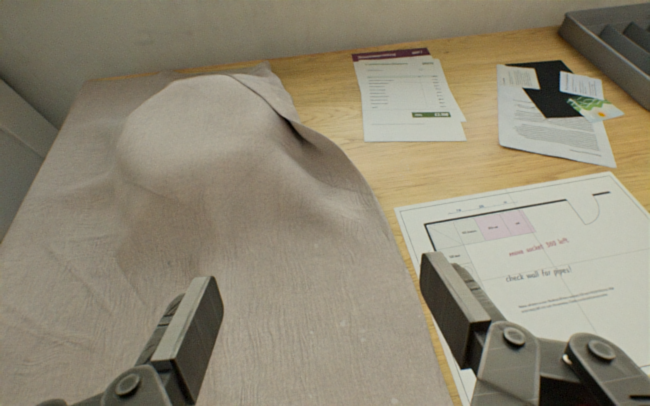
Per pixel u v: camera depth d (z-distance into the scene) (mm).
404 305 408
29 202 523
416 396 350
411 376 361
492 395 59
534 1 804
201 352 95
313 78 713
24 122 747
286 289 426
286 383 361
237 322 396
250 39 768
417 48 772
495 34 801
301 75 721
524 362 70
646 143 564
